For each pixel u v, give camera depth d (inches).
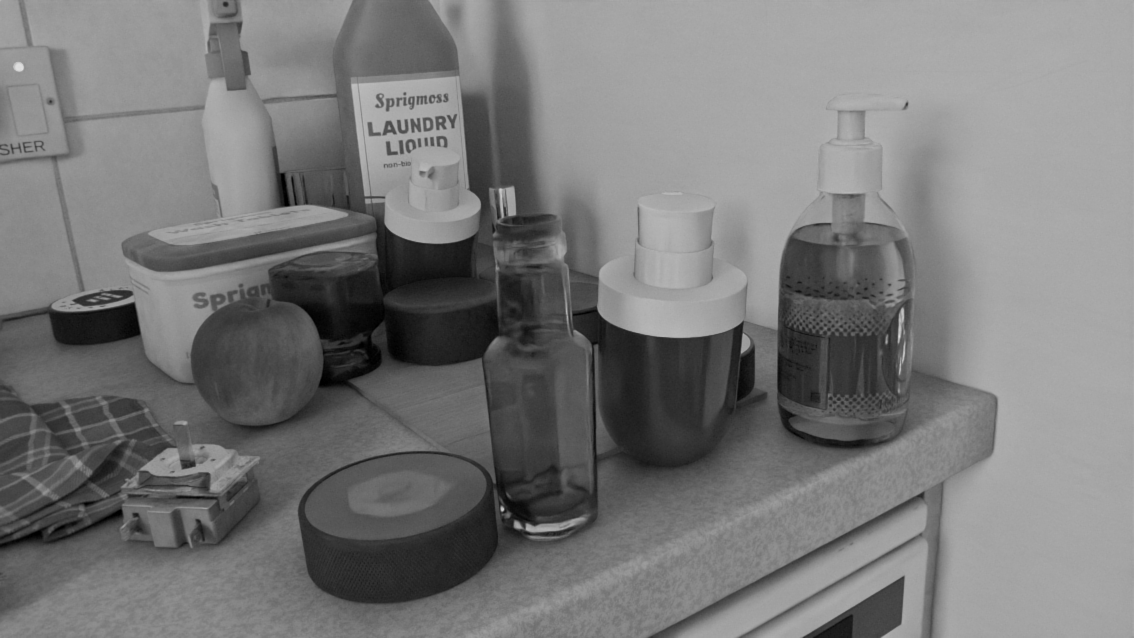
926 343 20.34
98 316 25.47
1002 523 19.69
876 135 20.25
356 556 12.74
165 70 30.03
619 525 14.70
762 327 24.05
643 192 27.45
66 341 25.69
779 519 15.40
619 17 26.61
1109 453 17.40
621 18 26.55
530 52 30.80
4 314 28.73
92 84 28.85
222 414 18.84
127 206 30.22
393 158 26.66
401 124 26.49
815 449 16.96
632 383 15.60
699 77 24.44
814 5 20.86
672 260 15.18
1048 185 17.29
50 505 15.78
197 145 31.12
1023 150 17.55
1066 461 18.17
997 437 19.36
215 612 12.91
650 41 25.73
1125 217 16.25
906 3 18.93
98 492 16.34
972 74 18.07
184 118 30.69
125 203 30.16
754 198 23.74
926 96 19.02
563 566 13.63
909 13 18.92
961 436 18.40
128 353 24.73
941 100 18.76
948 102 18.64
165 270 21.21
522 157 32.65
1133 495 17.18
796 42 21.52
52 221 28.99
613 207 28.84
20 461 17.38
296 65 32.52
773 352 22.15
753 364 19.33
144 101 29.85
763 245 23.84
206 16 26.90
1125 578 17.64
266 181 27.87
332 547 12.82
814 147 21.76
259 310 18.79
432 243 24.19
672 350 15.13
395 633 12.26
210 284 21.64
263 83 31.98
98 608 13.12
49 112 28.00
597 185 29.29
